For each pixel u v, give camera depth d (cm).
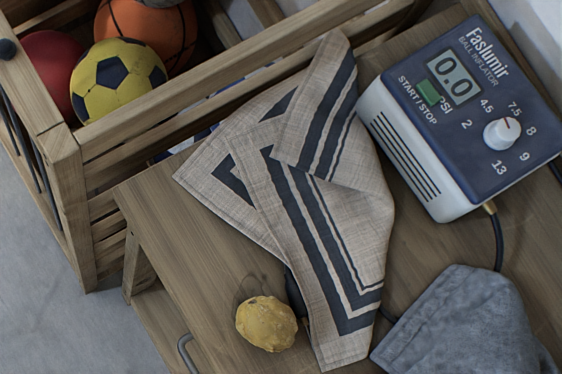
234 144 88.2
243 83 92.3
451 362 81.8
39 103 79.6
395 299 86.4
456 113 77.7
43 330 177.8
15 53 79.5
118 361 176.5
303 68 94.9
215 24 161.1
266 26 138.9
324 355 85.8
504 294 81.1
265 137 88.2
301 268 86.3
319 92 88.9
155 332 161.0
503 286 81.9
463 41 78.5
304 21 79.8
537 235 86.7
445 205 81.7
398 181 87.8
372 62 89.4
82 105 145.5
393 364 84.1
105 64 140.6
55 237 167.2
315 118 87.4
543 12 80.4
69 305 178.2
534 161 77.0
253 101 90.4
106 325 177.5
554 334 85.5
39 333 177.7
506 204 87.2
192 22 156.1
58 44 153.9
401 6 92.8
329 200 86.8
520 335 81.2
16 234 180.4
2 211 181.1
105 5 155.7
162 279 88.7
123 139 84.6
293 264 85.9
